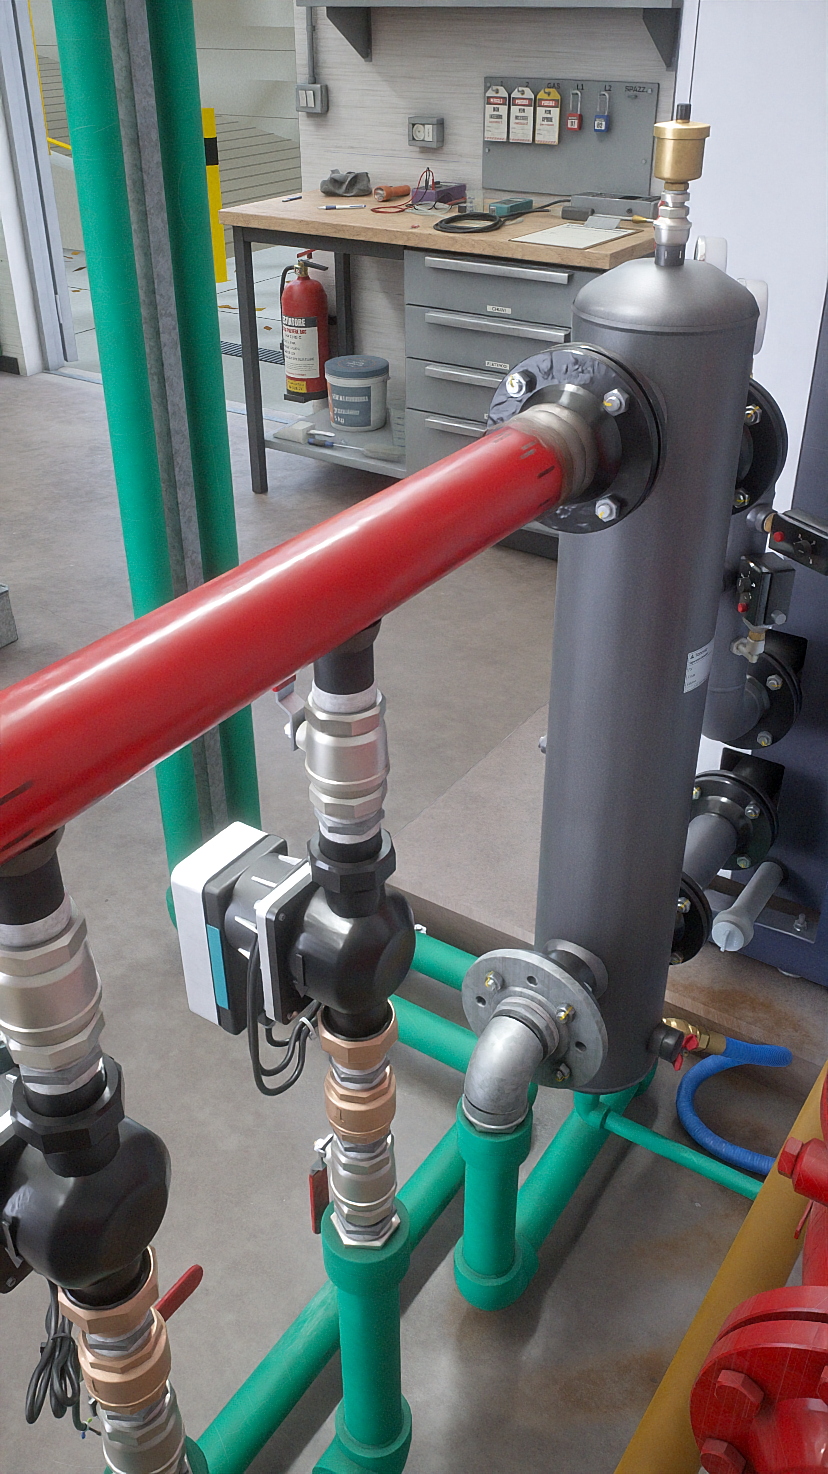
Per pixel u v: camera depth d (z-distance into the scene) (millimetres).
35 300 5334
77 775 616
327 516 3982
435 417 3612
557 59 3519
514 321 3337
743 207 1572
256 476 4133
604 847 1370
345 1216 1139
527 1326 1592
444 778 2681
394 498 846
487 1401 1508
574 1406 1501
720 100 1531
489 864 2259
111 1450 910
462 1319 1601
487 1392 1517
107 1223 748
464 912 2157
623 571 1198
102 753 628
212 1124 1878
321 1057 1993
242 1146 1843
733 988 1978
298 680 3059
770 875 1963
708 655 1282
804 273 1565
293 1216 1737
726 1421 694
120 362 1639
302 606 744
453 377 3485
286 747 2795
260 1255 1684
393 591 816
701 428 1122
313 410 4600
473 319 3378
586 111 3527
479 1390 1520
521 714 2909
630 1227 1717
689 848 1766
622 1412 1494
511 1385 1525
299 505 4067
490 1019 1409
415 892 2207
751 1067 1931
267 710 2936
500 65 3621
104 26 1451
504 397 1068
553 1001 1369
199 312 1727
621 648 1240
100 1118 724
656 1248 1688
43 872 640
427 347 3530
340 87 3948
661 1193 1764
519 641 3226
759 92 1501
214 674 687
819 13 1427
